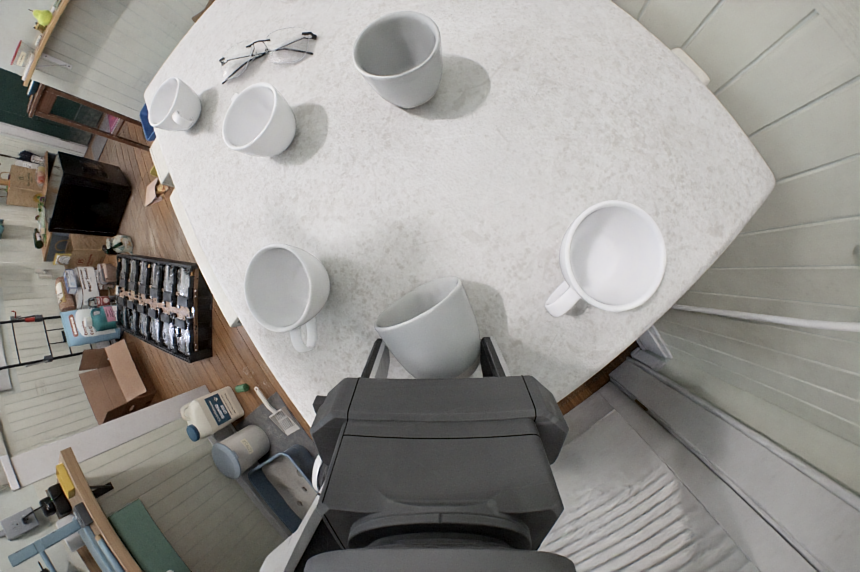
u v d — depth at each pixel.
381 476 0.085
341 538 0.084
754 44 0.120
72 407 1.147
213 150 0.275
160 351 1.505
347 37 0.234
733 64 0.152
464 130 0.210
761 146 0.176
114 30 0.757
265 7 0.262
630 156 0.180
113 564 0.349
